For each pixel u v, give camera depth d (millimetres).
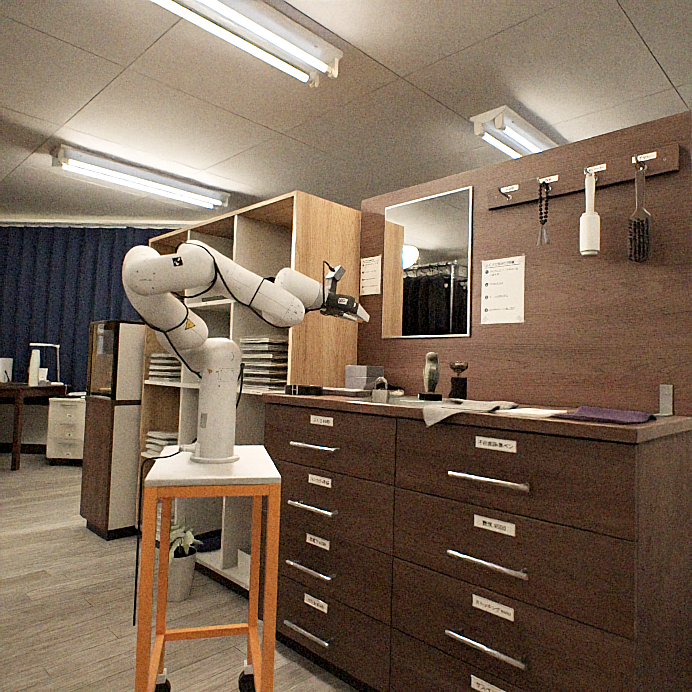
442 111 2914
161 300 1244
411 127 3118
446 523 1362
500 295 1817
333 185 4153
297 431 1796
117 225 5422
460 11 2100
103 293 5407
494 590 1258
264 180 4088
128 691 1570
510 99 2764
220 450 1332
